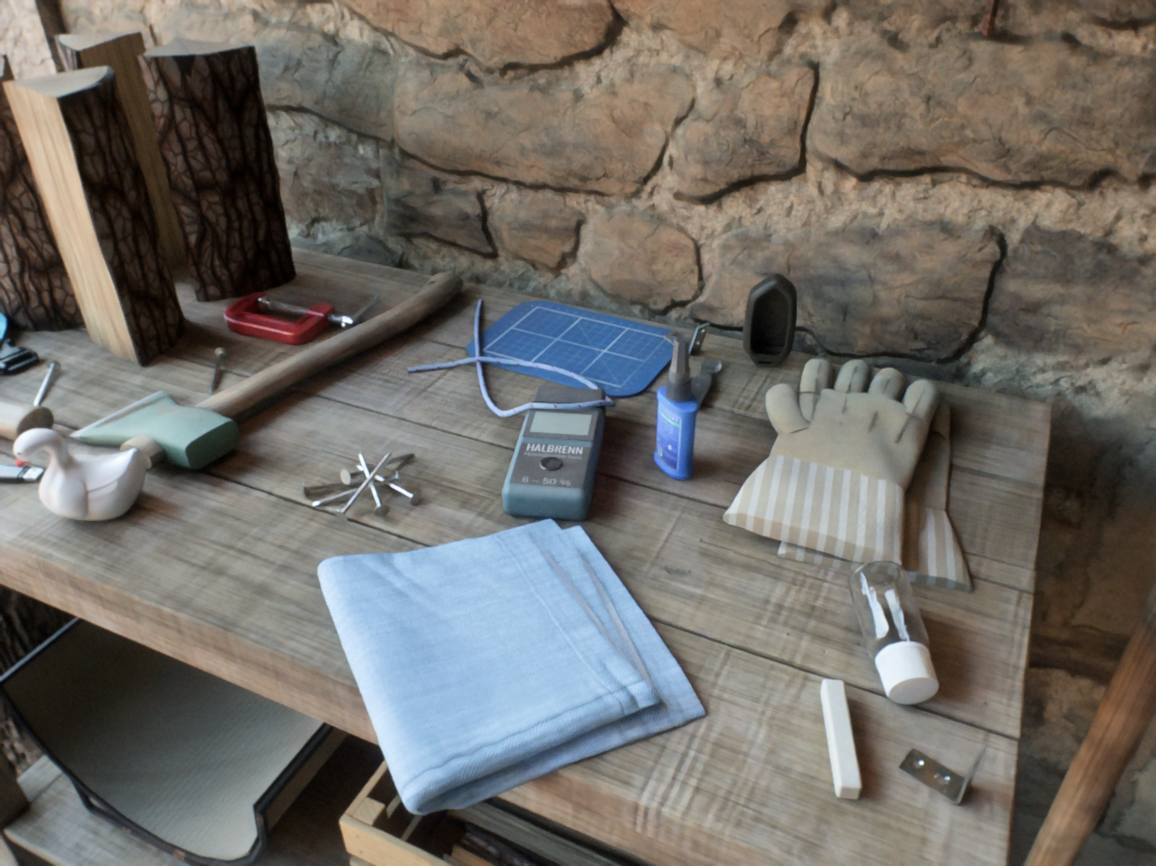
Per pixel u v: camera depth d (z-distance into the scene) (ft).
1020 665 1.800
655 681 1.747
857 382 2.521
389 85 3.080
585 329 2.927
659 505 2.212
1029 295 2.567
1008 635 1.864
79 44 2.869
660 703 1.708
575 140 2.885
